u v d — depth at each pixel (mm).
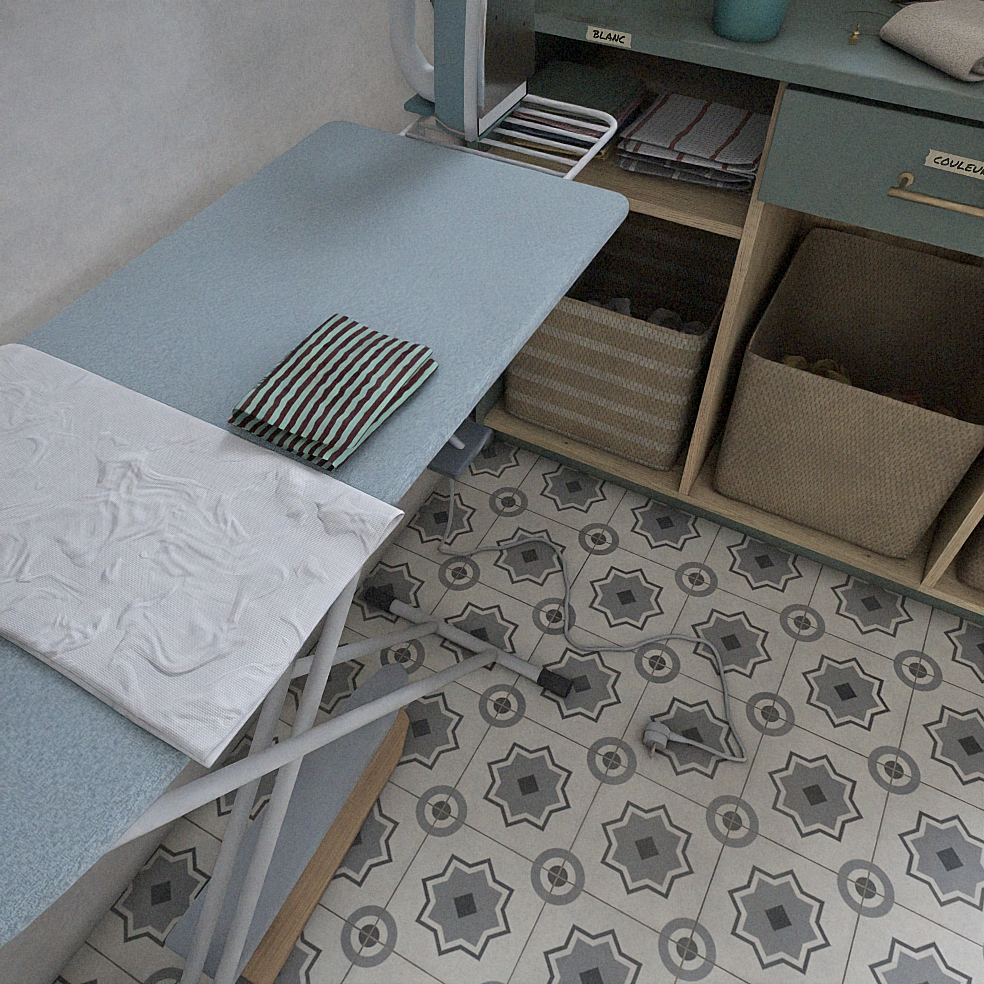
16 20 639
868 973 1142
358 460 583
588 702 1409
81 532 541
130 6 719
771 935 1175
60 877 408
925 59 925
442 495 1712
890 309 1584
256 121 900
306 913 1187
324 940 1178
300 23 905
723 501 1563
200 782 716
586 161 870
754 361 1321
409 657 1469
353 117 1045
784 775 1323
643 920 1189
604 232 767
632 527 1651
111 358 658
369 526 533
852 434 1324
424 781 1325
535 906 1203
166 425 605
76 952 1173
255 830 1163
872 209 1028
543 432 1687
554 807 1295
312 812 1178
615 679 1436
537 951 1166
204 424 606
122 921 1198
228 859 990
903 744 1353
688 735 1368
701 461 1568
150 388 635
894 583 1528
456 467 661
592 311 1410
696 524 1654
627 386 1490
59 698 468
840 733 1367
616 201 799
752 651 1468
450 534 1646
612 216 782
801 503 1480
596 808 1293
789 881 1221
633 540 1630
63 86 692
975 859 1237
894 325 1602
